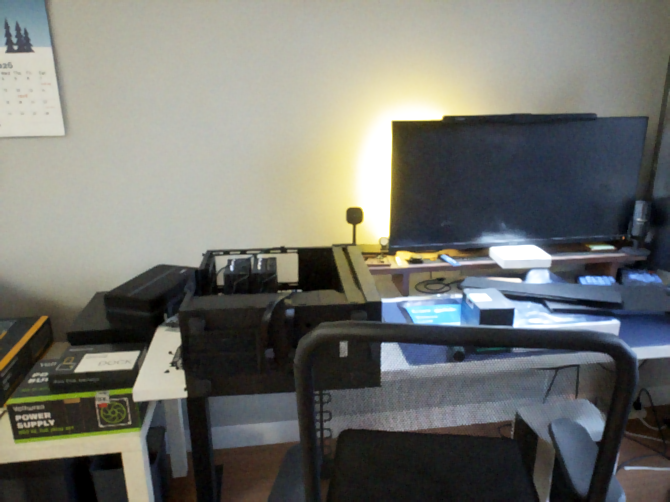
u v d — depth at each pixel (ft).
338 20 5.644
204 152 5.845
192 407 5.362
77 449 4.259
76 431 4.279
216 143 5.835
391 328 2.328
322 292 4.071
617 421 2.452
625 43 6.171
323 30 5.652
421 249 5.769
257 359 3.845
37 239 5.859
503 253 5.701
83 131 5.601
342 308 3.803
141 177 5.826
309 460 2.778
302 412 2.641
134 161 5.765
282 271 6.386
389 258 5.761
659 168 5.914
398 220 5.635
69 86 5.454
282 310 3.764
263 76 5.701
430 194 5.600
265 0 5.484
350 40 5.721
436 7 5.749
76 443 4.243
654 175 5.966
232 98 5.721
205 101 5.690
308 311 3.785
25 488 5.260
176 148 5.789
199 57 5.553
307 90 5.810
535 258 5.547
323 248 5.142
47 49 5.303
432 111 6.078
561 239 5.983
